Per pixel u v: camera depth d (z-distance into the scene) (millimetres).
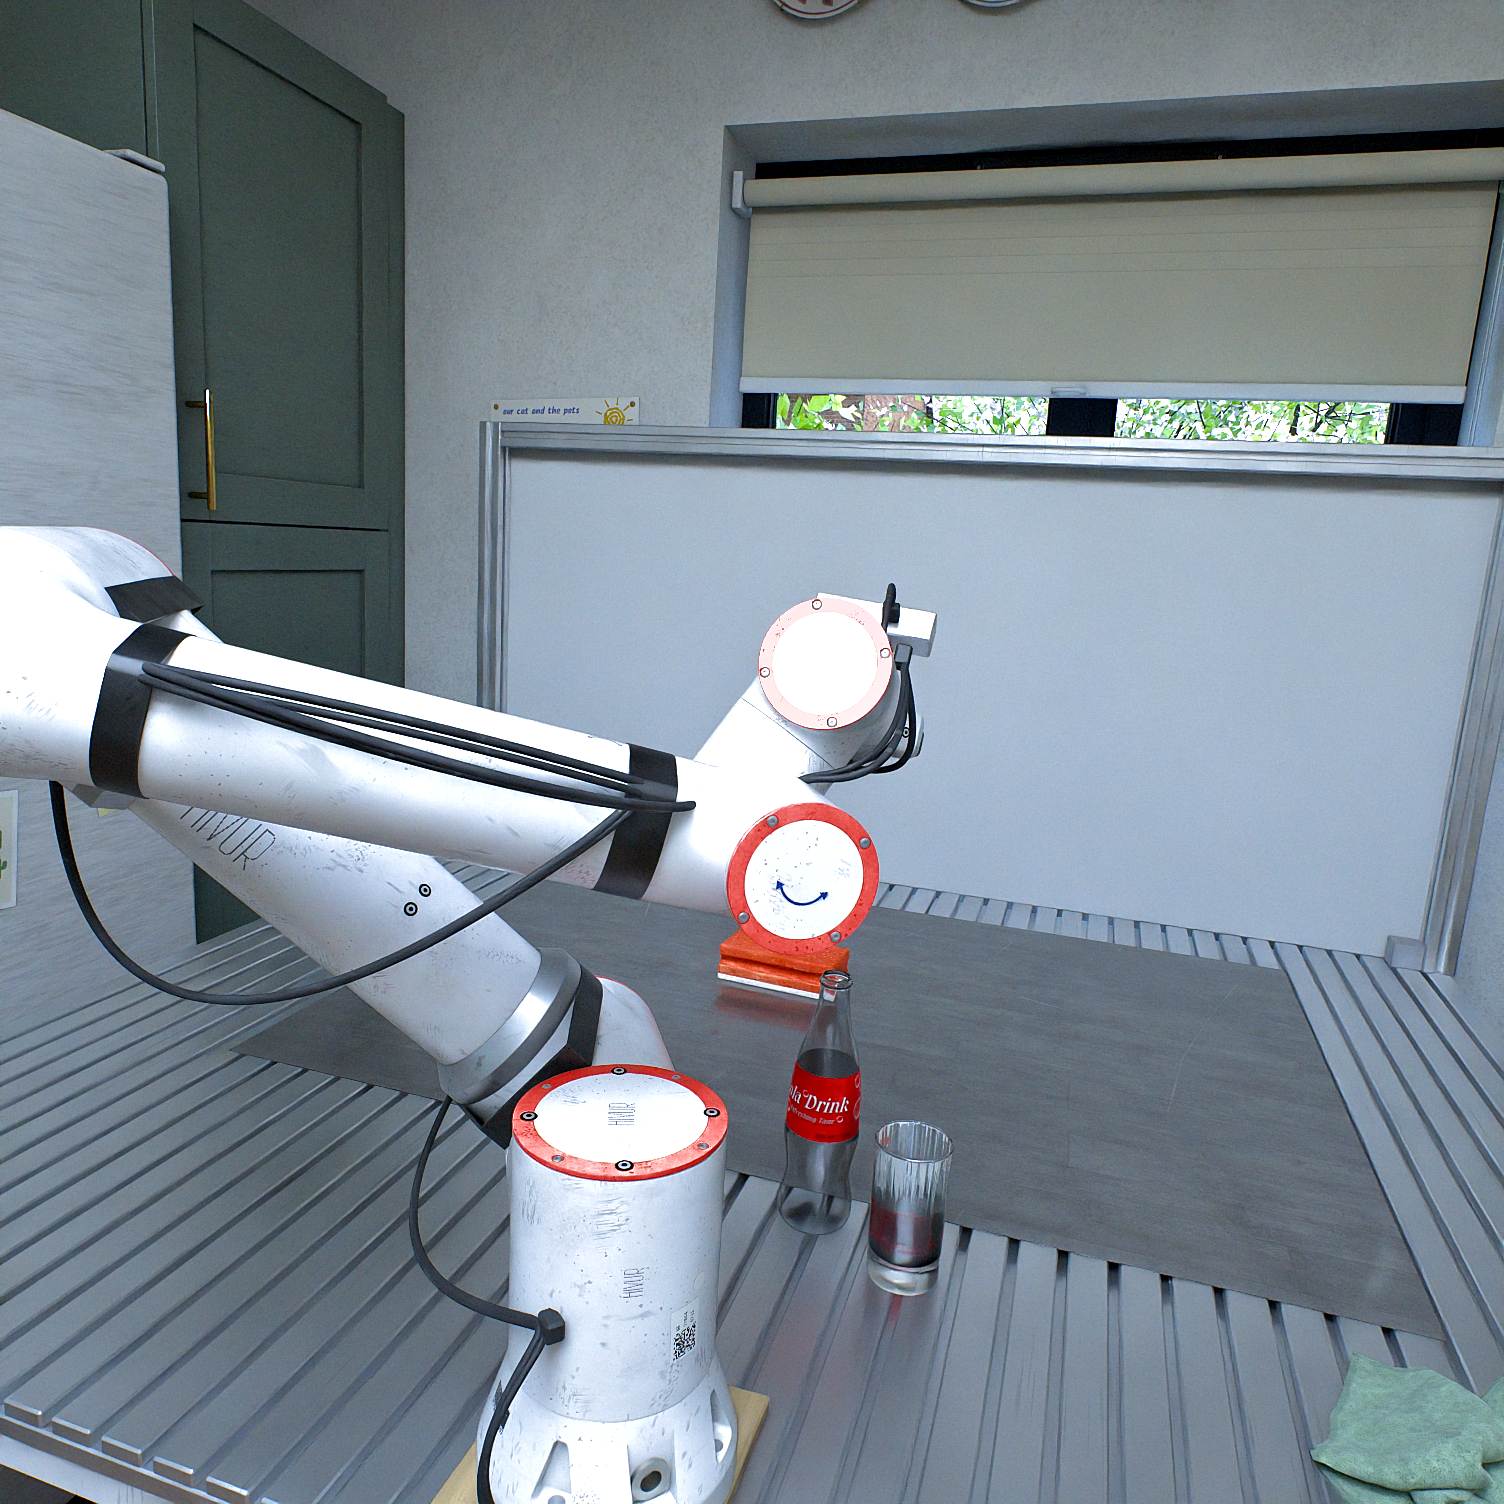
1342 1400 715
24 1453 673
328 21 2008
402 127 1986
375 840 508
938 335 1848
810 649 640
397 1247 815
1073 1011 1317
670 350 1910
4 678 443
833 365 1910
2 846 1314
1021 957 1487
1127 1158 996
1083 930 1651
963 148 1860
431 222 2009
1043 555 1631
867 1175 944
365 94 1850
